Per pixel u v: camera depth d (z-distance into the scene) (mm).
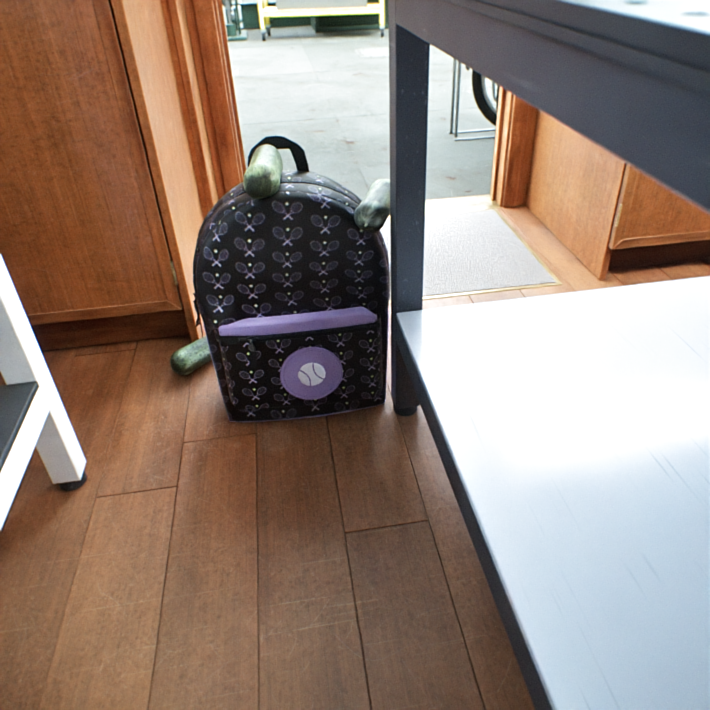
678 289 1053
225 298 1012
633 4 306
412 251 960
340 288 1027
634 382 848
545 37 381
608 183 1465
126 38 1015
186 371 1259
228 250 975
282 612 835
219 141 1721
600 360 892
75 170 1123
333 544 924
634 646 543
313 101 3253
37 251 1198
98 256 1223
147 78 1119
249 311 1028
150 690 757
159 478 1047
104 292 1269
